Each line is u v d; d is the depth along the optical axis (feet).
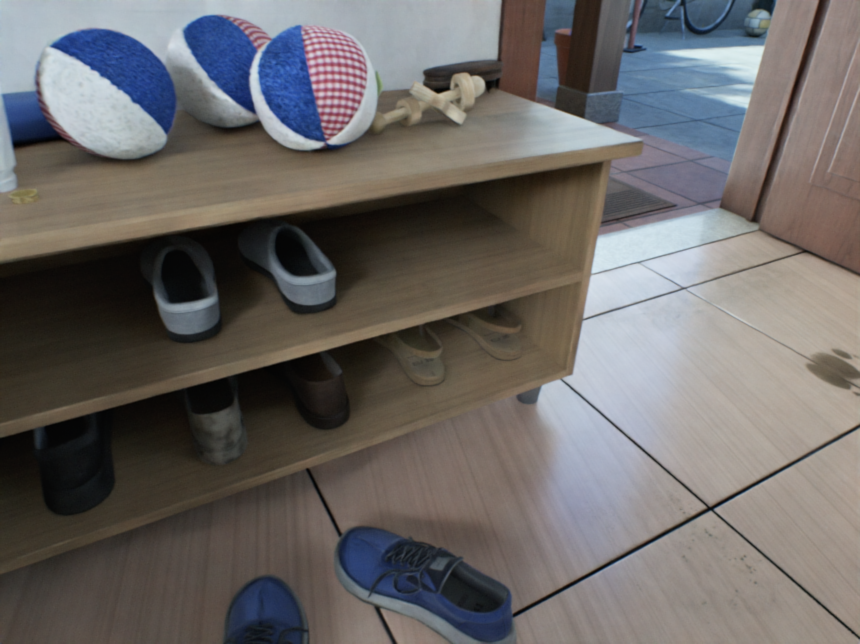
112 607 2.082
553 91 9.713
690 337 3.642
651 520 2.465
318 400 2.433
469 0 2.889
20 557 1.960
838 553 2.346
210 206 1.604
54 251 1.463
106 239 1.509
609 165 2.401
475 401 2.702
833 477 2.691
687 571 2.265
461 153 2.055
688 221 5.170
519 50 3.107
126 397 1.876
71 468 2.040
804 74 4.535
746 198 5.216
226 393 2.608
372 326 2.218
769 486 2.639
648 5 16.667
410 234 2.916
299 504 2.494
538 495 2.566
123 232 1.521
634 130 7.757
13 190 1.670
